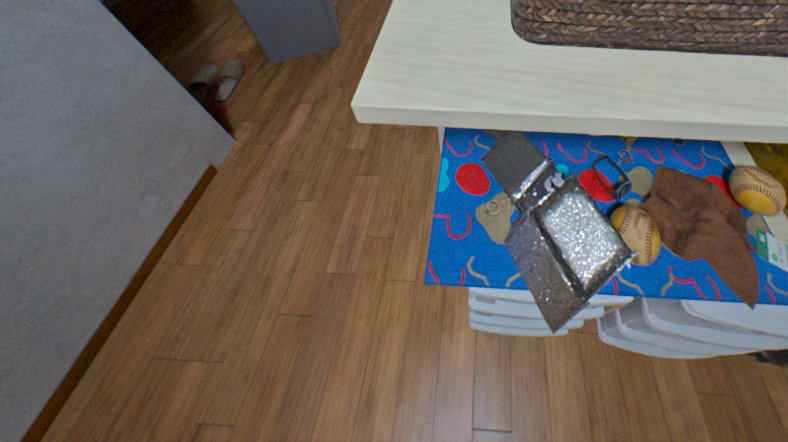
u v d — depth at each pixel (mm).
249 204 1214
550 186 496
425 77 185
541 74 188
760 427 834
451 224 518
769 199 498
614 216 486
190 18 2019
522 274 460
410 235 1146
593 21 189
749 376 901
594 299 561
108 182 928
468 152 610
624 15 186
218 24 1981
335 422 827
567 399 864
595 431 824
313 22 1676
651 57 200
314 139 1417
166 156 1096
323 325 965
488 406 852
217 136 1305
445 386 877
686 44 199
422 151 1384
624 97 177
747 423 838
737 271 469
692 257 476
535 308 697
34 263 779
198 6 2112
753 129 168
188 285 1030
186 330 952
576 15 187
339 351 924
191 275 1050
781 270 480
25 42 749
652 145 628
